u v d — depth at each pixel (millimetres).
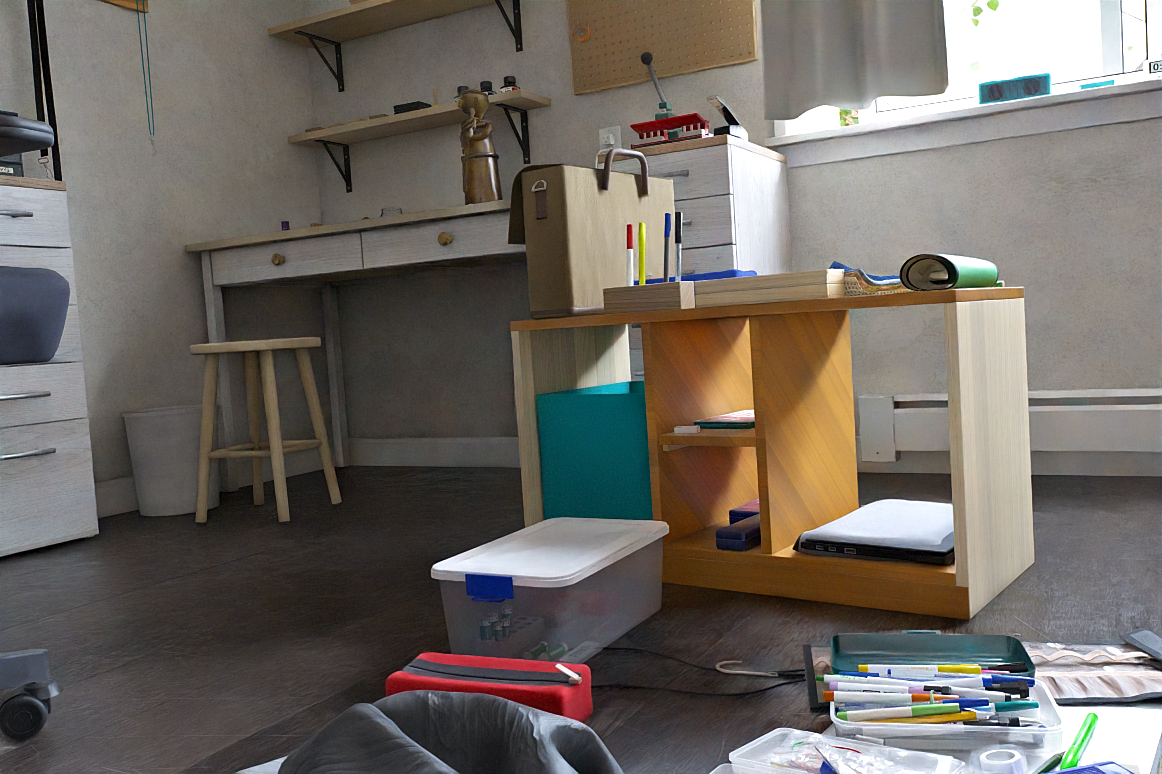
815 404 1675
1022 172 2413
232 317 3146
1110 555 1651
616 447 1738
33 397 2225
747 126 2732
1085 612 1365
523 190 1770
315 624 1551
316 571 1912
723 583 1596
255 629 1545
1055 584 1506
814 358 1674
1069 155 2362
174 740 1124
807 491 1645
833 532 1521
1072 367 2396
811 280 1475
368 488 2938
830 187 2638
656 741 1037
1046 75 2383
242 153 3200
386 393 3422
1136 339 2327
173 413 2649
